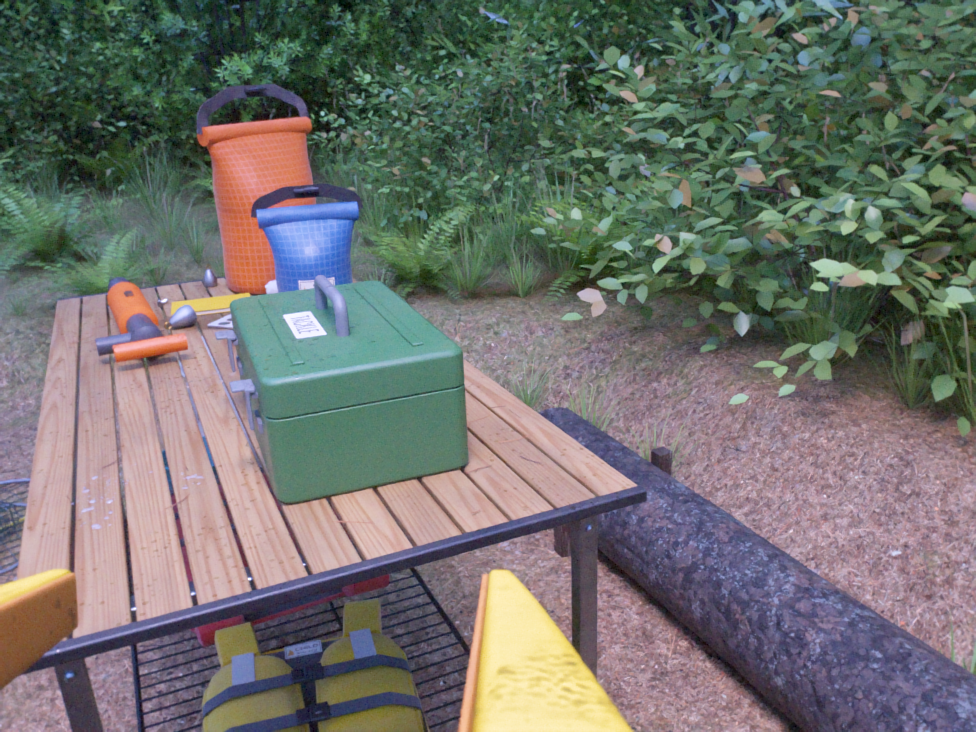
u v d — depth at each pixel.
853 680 1.280
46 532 0.776
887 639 1.315
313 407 0.786
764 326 2.692
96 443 0.966
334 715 1.050
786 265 2.588
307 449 0.796
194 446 0.948
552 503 0.799
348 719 1.055
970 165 2.114
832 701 1.292
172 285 1.701
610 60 2.483
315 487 0.810
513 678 0.097
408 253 3.626
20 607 0.135
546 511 0.779
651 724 1.476
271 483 0.859
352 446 0.812
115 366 1.228
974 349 1.950
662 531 1.713
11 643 0.132
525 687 0.094
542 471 0.857
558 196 3.681
